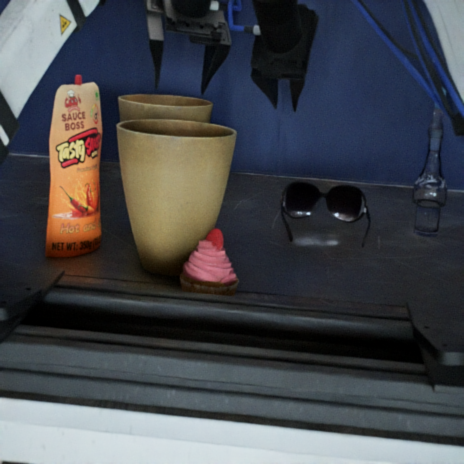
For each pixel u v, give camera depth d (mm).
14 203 1338
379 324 803
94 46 1684
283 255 1156
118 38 1674
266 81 1182
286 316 810
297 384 689
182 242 1016
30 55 830
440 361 703
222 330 826
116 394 706
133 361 699
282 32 1114
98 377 712
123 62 1682
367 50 1638
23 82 826
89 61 1692
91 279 1010
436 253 1216
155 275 1037
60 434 716
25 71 827
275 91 1226
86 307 827
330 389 687
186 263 938
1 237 1151
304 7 1178
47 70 1706
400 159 1675
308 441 685
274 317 811
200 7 1169
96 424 700
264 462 704
